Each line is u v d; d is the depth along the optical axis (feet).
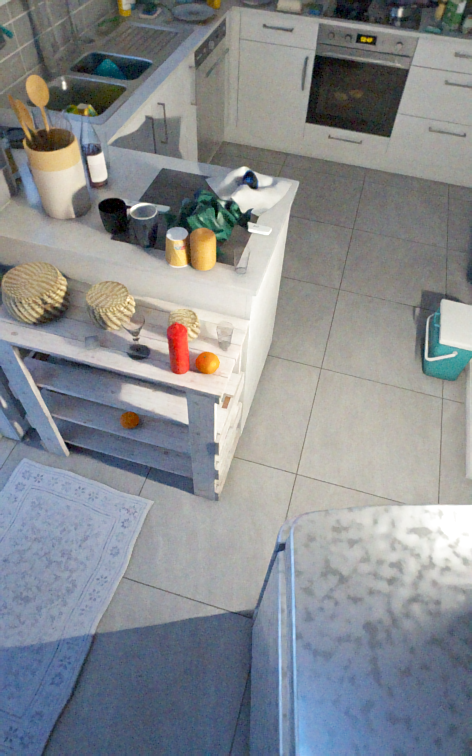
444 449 7.100
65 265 5.291
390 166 11.511
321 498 6.578
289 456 6.941
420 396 7.657
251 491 6.603
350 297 8.941
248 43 10.187
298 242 9.848
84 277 5.358
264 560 6.060
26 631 5.471
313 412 7.402
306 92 10.614
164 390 6.337
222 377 4.644
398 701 2.516
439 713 2.492
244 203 5.520
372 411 7.453
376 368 7.961
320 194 10.921
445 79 9.697
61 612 5.600
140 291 5.282
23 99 6.941
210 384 4.589
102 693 5.165
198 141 9.940
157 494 6.527
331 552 2.965
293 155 11.902
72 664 5.284
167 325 4.839
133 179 5.815
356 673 2.584
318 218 10.369
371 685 2.554
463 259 9.744
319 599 2.801
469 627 2.739
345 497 6.599
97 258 4.972
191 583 5.865
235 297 4.955
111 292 4.852
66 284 4.998
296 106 10.901
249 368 6.113
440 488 6.726
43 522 6.220
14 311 4.806
